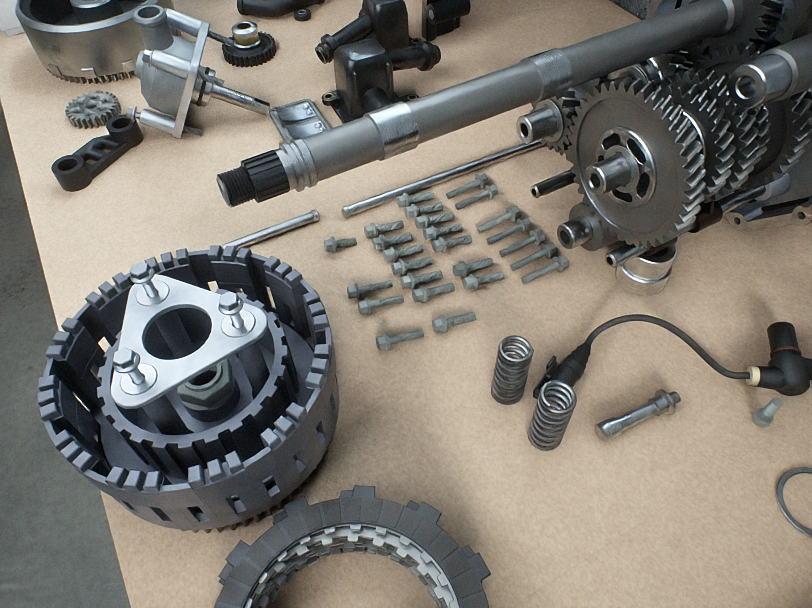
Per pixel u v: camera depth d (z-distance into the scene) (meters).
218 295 0.302
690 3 0.390
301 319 0.355
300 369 0.350
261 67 0.600
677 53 0.386
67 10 0.632
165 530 0.326
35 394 1.537
